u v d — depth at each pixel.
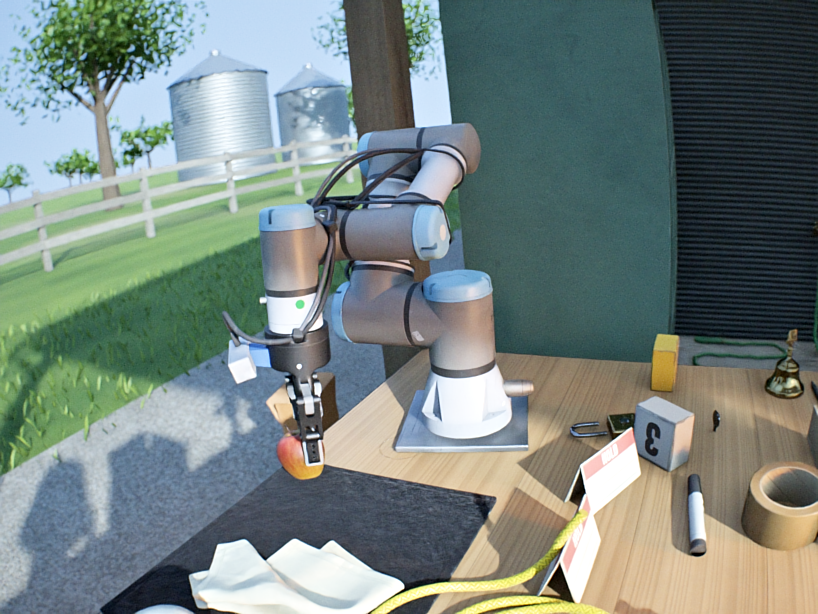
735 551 0.459
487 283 0.729
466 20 1.083
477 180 1.191
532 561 0.514
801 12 2.001
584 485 0.613
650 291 1.095
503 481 0.657
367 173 0.845
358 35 1.038
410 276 0.802
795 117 2.215
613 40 0.968
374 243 0.650
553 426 0.767
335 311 0.792
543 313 1.217
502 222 1.196
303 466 0.670
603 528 0.544
